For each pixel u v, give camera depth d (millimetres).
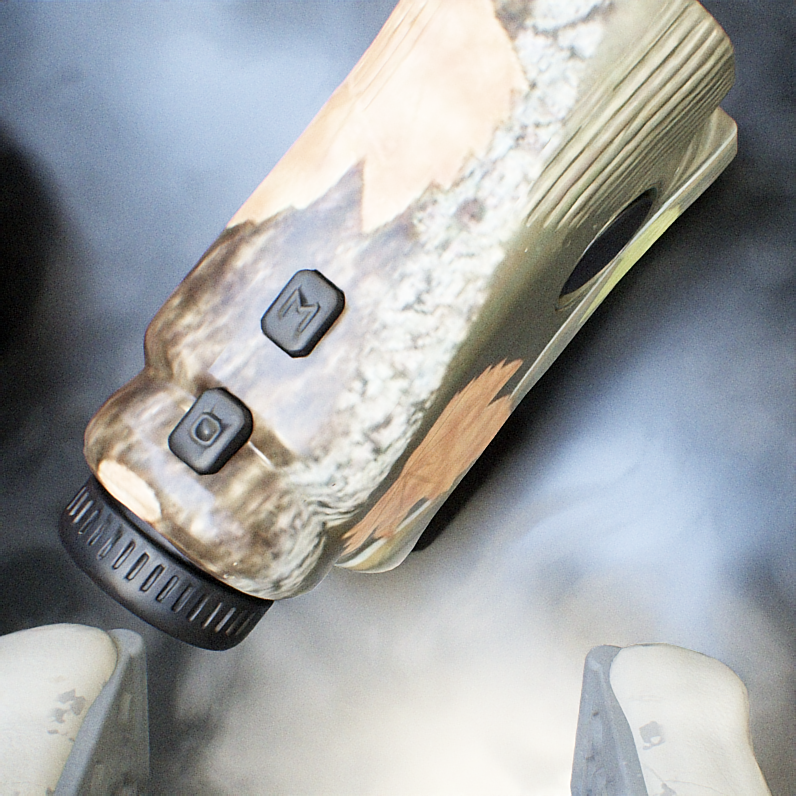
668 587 235
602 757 115
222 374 178
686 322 235
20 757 102
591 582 238
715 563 234
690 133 191
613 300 238
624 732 111
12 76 261
